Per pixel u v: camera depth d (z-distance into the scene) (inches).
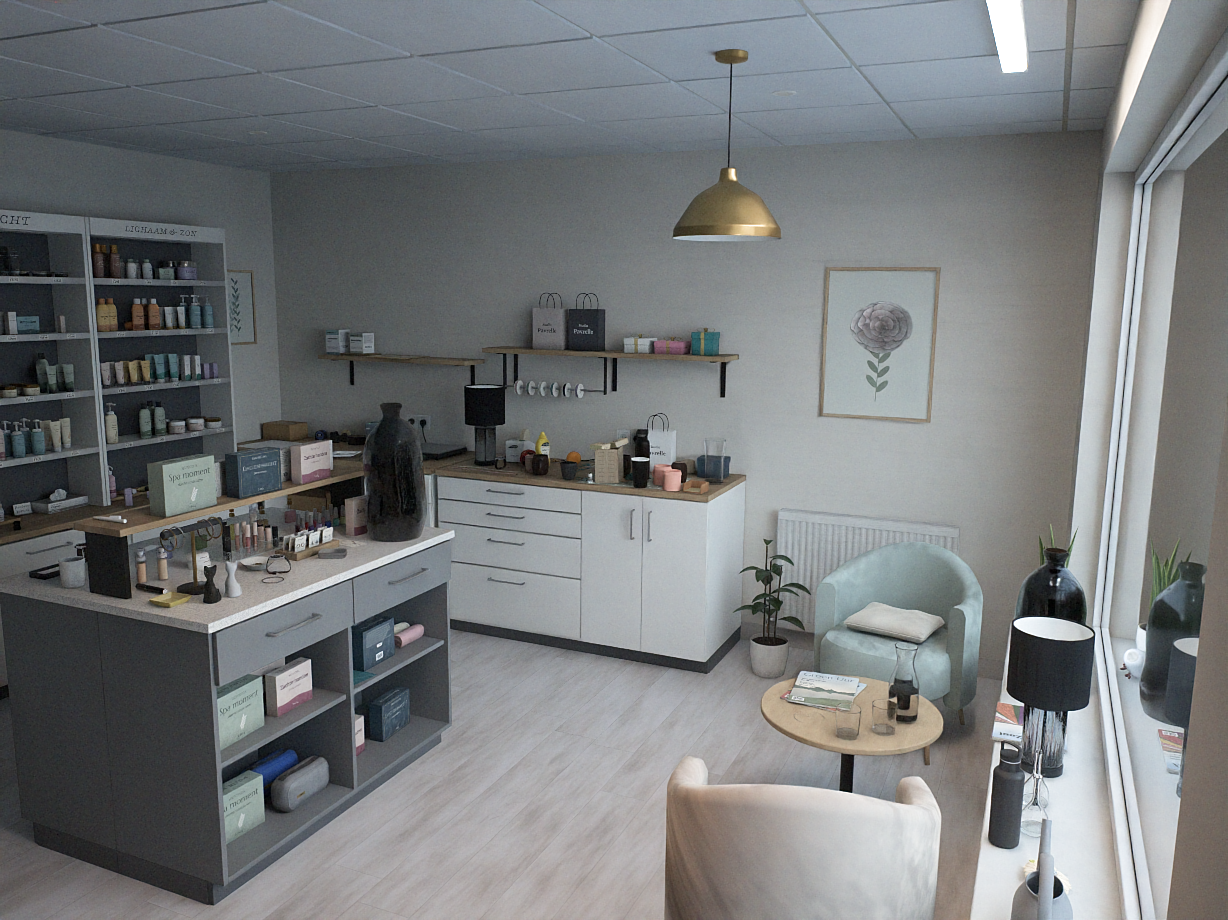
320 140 186.91
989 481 180.08
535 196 209.28
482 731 160.30
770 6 96.94
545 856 124.88
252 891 116.92
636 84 134.11
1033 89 133.78
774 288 191.10
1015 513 179.06
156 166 207.84
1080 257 168.50
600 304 206.82
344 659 130.72
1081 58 116.33
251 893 116.53
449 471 199.63
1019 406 176.06
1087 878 89.44
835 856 82.15
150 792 115.46
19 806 135.50
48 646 119.19
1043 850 84.39
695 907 89.05
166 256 210.17
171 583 121.02
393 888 117.82
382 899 115.66
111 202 198.67
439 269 221.86
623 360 206.57
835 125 163.44
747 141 181.54
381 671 139.43
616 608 188.49
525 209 210.71
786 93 137.52
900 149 177.82
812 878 82.58
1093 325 148.16
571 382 212.39
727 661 192.21
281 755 133.54
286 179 235.78
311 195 233.44
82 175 192.35
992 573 182.29
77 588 118.57
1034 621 111.89
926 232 178.12
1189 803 31.52
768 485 197.59
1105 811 101.20
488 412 201.94
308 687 129.13
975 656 152.76
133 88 139.96
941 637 157.82
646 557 184.21
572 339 203.53
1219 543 30.15
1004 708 124.70
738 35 107.79
